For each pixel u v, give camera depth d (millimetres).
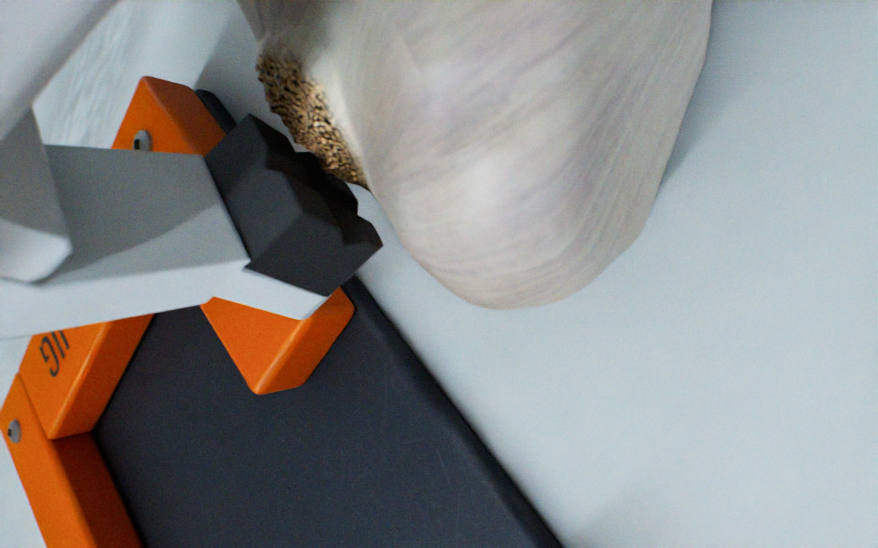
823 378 80
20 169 53
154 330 158
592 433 98
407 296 118
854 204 77
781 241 82
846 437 78
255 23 73
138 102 136
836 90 78
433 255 60
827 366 79
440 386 114
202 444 147
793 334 81
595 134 55
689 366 89
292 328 109
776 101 82
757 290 84
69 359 157
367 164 67
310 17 64
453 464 106
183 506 152
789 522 82
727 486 86
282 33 67
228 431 141
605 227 60
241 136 73
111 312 61
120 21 176
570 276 61
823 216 79
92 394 163
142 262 60
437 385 114
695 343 88
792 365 82
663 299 91
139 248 61
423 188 56
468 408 111
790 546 82
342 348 120
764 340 83
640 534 94
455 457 105
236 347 118
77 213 61
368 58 55
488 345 108
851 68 77
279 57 68
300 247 69
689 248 89
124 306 61
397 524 113
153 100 133
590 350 97
